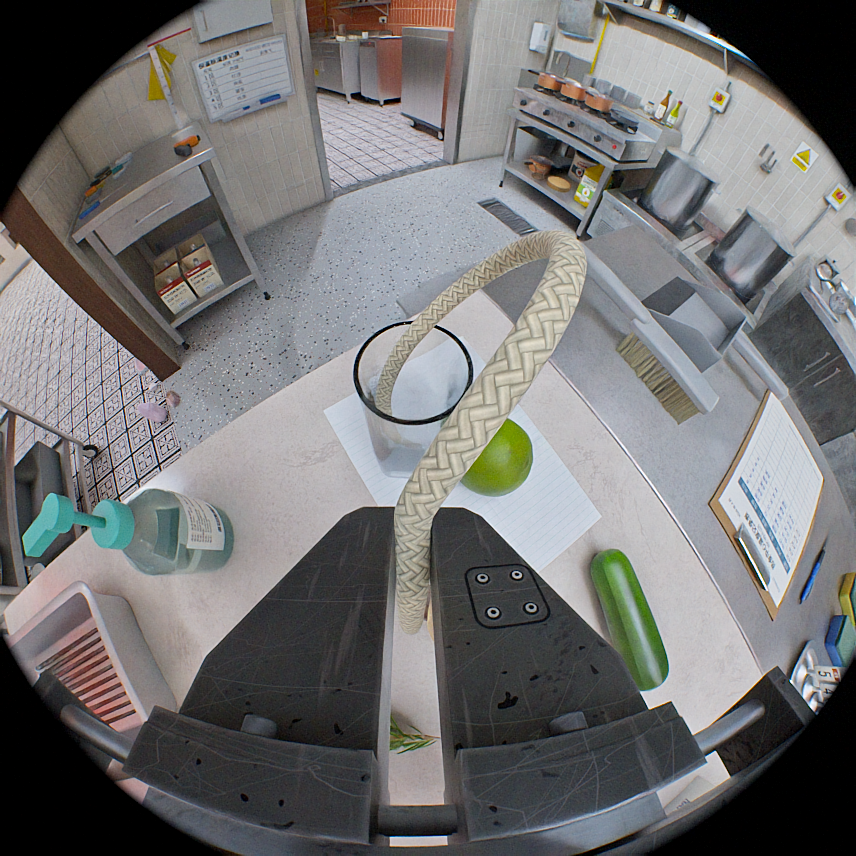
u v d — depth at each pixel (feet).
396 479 0.992
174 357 4.245
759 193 3.466
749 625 0.808
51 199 1.487
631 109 3.962
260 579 0.846
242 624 0.167
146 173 2.230
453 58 4.440
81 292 2.285
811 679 0.617
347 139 7.620
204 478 0.946
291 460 0.993
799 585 0.855
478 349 1.188
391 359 0.627
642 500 1.004
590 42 3.778
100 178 2.308
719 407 1.180
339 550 0.251
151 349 3.681
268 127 3.920
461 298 0.524
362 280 5.140
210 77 2.509
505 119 6.337
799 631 0.763
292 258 5.323
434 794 0.605
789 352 3.183
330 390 1.093
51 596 0.667
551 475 1.023
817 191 2.352
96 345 4.472
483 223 5.960
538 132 6.645
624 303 1.072
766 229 2.869
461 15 3.391
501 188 6.637
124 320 3.027
